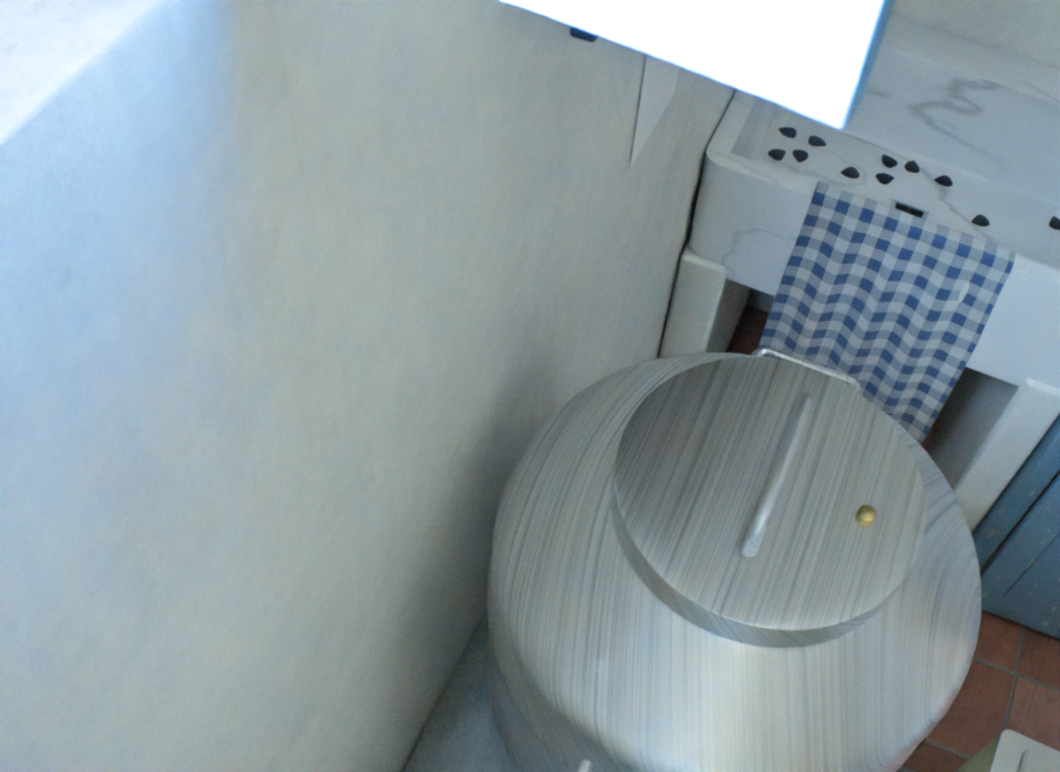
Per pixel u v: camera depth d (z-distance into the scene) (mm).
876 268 1576
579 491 812
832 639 732
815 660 728
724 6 273
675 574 712
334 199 502
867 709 734
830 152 1897
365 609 789
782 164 1867
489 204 725
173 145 364
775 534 735
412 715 1077
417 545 864
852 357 1711
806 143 1907
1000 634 2067
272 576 595
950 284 1530
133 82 330
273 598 607
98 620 427
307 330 526
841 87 273
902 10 1828
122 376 386
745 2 269
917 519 747
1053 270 1470
